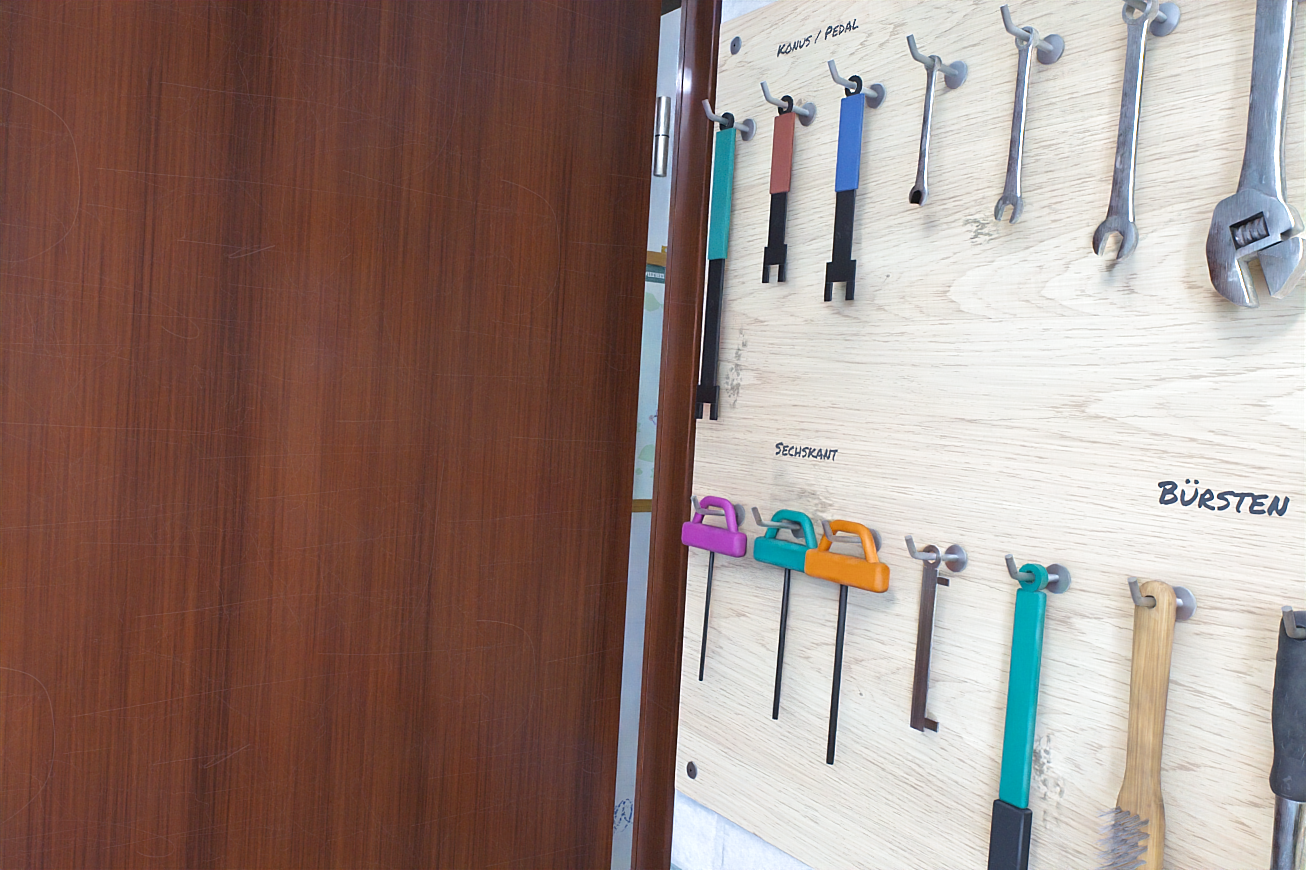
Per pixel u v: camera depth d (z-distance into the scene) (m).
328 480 0.983
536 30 1.083
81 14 0.845
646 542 2.352
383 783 1.031
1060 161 0.779
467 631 1.075
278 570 0.960
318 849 0.996
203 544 0.921
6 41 0.816
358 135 0.981
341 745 1.004
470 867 1.092
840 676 0.901
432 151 1.025
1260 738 0.651
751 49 1.076
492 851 1.106
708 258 1.066
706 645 1.103
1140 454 0.720
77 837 0.876
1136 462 0.723
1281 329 0.649
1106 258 0.746
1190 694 0.687
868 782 0.912
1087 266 0.758
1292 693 0.597
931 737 0.858
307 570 0.976
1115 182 0.702
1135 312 0.727
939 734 0.852
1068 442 0.766
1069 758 0.756
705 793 1.096
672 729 1.163
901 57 0.909
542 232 1.100
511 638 1.105
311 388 0.969
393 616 1.027
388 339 1.009
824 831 0.954
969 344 0.840
